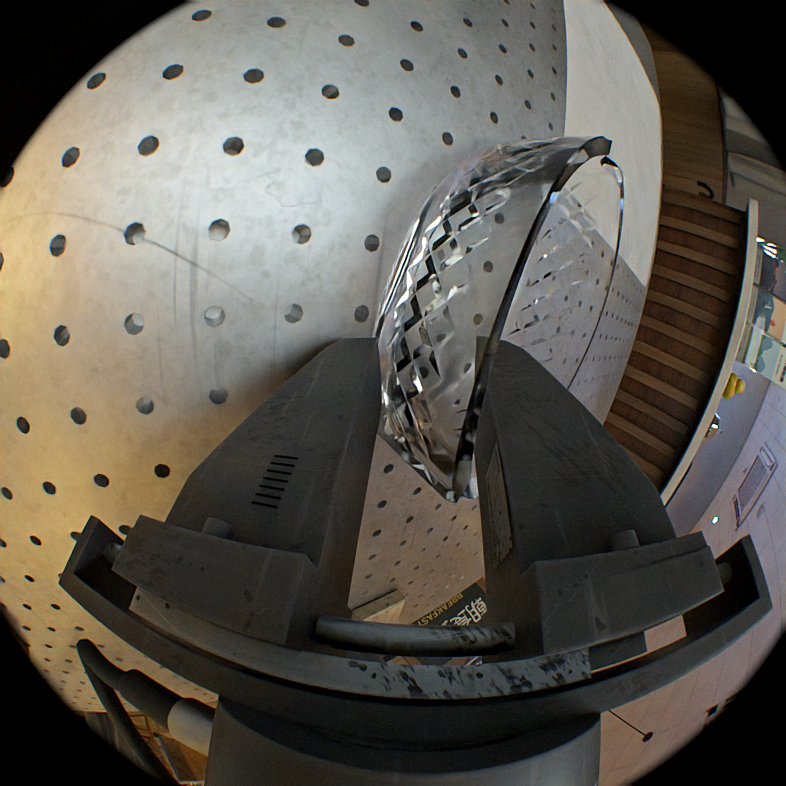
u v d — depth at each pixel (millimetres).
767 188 230
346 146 74
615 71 115
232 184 62
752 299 374
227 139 54
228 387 88
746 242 308
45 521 53
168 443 82
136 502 80
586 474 51
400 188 91
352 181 81
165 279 63
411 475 167
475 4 51
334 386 76
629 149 174
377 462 145
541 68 88
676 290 547
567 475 51
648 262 314
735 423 2834
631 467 51
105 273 51
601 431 59
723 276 419
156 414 76
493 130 97
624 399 718
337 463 57
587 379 291
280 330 91
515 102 94
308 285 90
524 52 78
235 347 85
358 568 181
